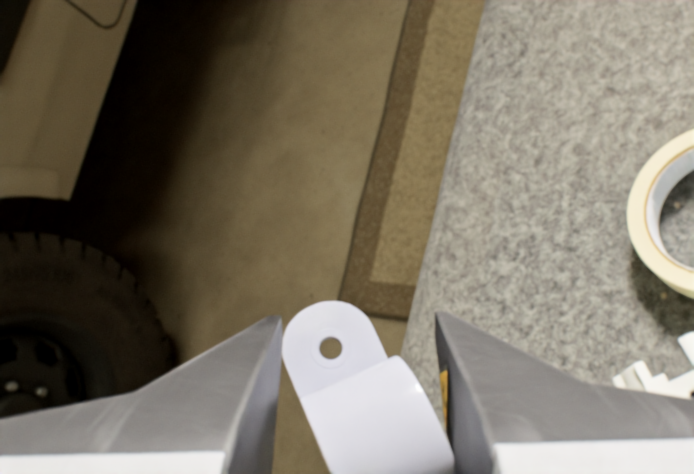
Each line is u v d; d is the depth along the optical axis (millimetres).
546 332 449
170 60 2268
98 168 2322
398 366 130
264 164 1863
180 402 99
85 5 1497
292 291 1673
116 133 2323
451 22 1631
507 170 500
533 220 477
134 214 2130
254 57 2023
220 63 2108
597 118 473
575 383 103
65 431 91
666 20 465
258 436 109
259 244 1784
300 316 152
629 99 464
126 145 2267
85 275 1539
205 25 2214
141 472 80
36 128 1437
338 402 125
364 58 1767
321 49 1869
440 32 1642
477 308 482
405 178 1573
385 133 1646
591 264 445
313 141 1783
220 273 1835
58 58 1459
